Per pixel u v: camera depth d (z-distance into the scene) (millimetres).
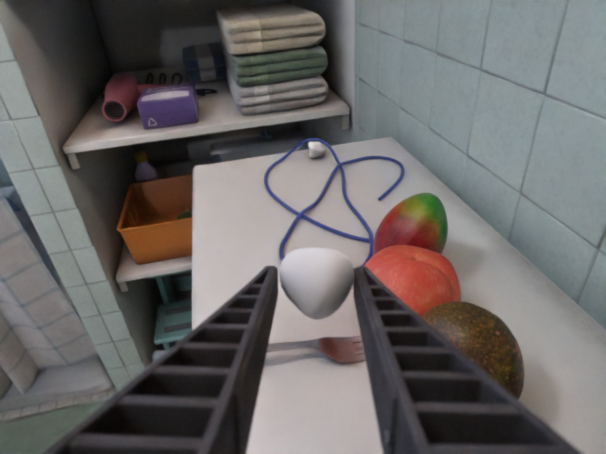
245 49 916
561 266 420
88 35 1295
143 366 1273
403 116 726
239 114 1014
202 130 962
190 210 1353
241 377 91
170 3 1443
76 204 963
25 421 1236
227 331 114
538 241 447
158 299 1630
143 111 945
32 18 891
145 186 1314
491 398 86
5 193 1381
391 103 767
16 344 1118
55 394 1283
